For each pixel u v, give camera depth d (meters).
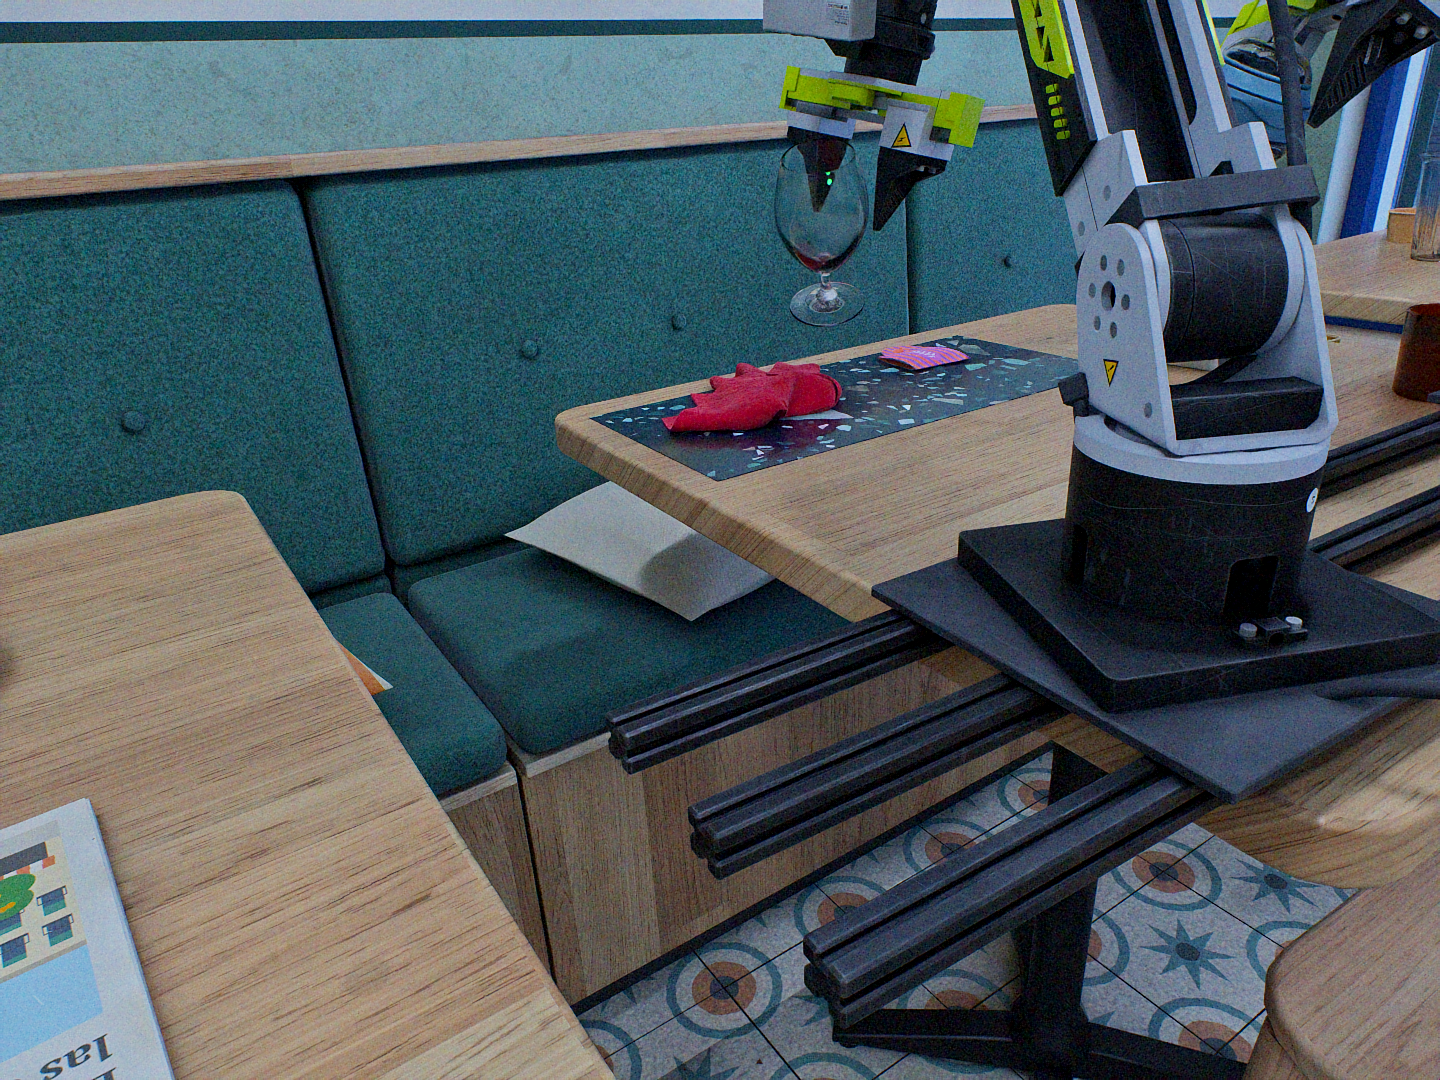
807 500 0.634
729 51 1.318
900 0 0.678
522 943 0.305
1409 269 1.256
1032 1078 1.007
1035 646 0.400
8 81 0.917
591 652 1.013
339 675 0.462
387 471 1.153
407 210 1.092
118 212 0.947
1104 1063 1.018
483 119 1.168
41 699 0.457
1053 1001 0.988
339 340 1.109
